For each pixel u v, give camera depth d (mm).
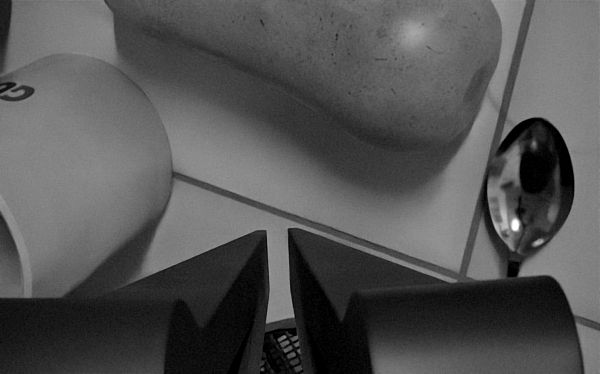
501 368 107
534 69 375
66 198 381
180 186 448
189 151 440
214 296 141
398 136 344
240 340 154
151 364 107
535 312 110
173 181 448
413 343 108
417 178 406
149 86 436
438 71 331
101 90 419
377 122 341
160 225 459
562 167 378
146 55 432
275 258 443
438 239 412
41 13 444
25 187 367
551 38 368
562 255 395
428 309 110
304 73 349
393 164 408
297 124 417
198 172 442
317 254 161
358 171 415
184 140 439
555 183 383
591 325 401
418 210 411
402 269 150
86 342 109
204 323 129
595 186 381
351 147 412
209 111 430
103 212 399
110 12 431
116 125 413
